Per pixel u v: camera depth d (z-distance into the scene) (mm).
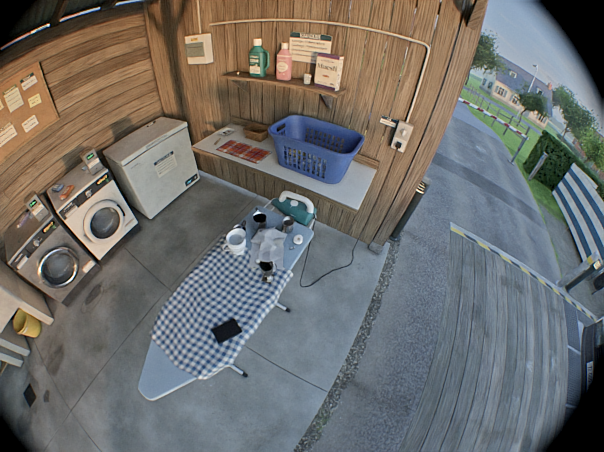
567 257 2144
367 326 1696
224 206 2498
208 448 1031
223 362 753
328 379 1422
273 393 1348
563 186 2904
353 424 1191
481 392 1194
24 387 858
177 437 1049
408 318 1729
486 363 1362
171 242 2149
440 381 1337
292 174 1466
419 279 1981
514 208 2870
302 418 1230
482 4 420
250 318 875
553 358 1166
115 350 1397
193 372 713
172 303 889
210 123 2130
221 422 1176
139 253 2037
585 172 2500
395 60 981
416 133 1226
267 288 968
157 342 770
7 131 817
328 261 2092
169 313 859
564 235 2527
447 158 3652
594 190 1759
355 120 1403
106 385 1187
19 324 1129
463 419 1074
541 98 7931
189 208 2463
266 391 1355
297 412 1260
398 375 1416
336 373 1450
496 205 2856
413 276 2003
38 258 1158
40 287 1210
